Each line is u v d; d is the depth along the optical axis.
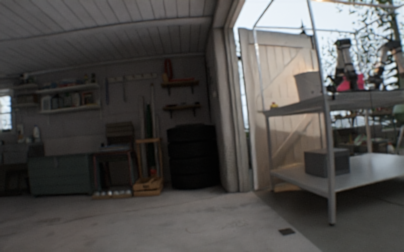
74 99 3.038
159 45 2.865
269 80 2.409
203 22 2.305
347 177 1.531
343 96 1.237
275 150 2.393
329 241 1.084
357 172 1.625
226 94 2.359
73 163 2.553
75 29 2.085
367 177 1.439
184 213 1.833
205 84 3.003
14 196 2.636
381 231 1.077
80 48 2.565
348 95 1.242
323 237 1.139
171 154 2.726
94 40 2.420
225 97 2.357
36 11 1.658
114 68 3.187
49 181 2.517
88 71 3.151
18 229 1.522
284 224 1.402
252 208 1.797
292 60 2.480
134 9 1.920
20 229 1.522
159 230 1.505
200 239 1.327
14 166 3.011
